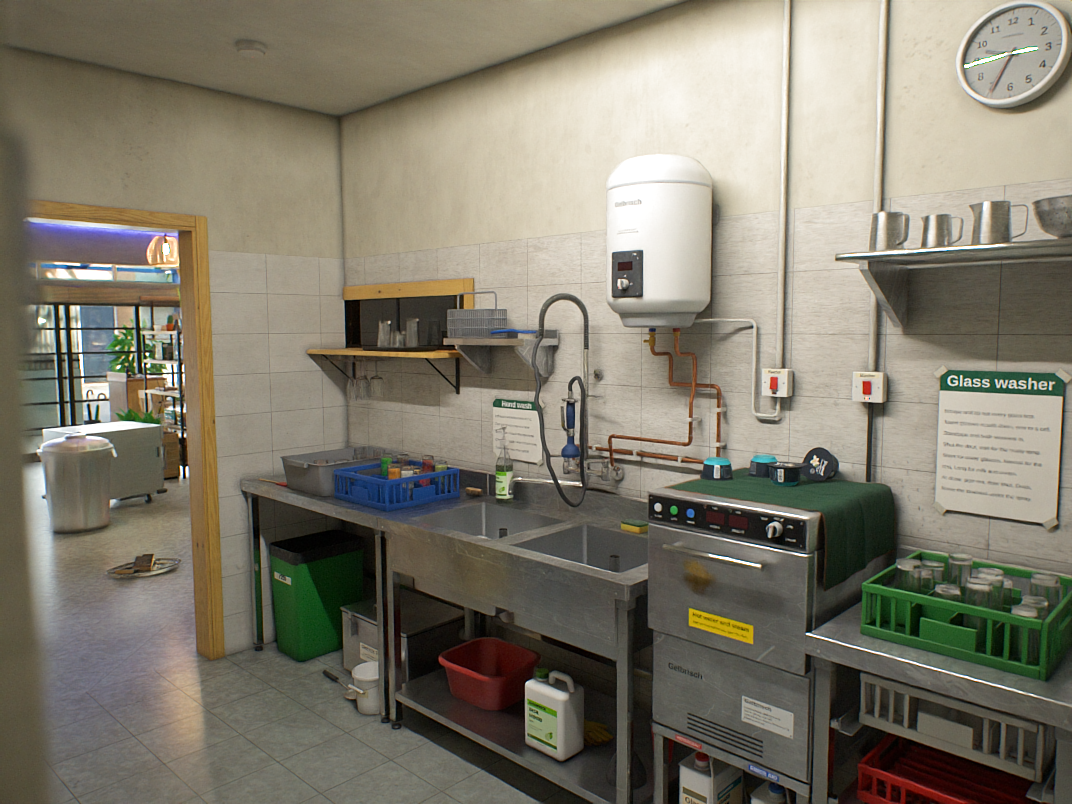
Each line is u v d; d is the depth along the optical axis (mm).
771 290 2643
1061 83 2053
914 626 1944
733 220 2721
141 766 2995
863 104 2398
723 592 2191
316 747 3125
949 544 2315
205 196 3797
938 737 1873
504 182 3465
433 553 2987
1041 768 1731
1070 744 1613
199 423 3842
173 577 5271
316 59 3371
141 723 3321
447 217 3739
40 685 236
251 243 3975
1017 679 1718
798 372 2597
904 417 2377
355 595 4111
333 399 4363
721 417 2805
